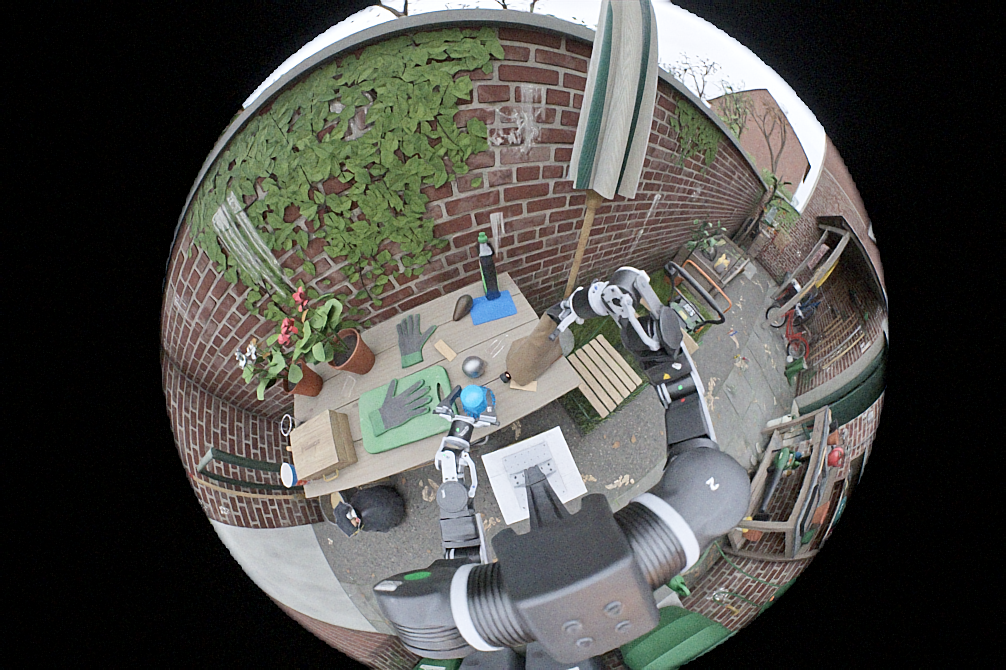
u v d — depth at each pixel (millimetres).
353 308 668
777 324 1789
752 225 1797
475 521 270
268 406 635
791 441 877
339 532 675
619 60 150
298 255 376
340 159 271
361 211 432
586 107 323
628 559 69
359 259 540
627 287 232
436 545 791
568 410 1278
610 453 1132
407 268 686
